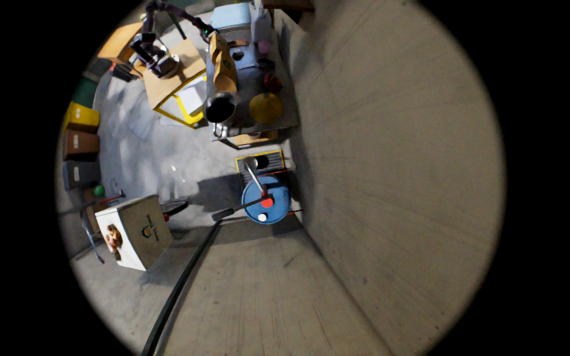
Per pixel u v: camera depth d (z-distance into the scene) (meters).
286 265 0.779
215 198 1.530
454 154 0.082
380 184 0.275
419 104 0.121
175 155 1.354
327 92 0.395
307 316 0.393
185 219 1.496
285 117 0.718
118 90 0.833
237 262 0.858
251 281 0.665
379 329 0.195
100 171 0.993
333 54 0.275
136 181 1.262
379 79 0.182
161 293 0.450
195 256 0.823
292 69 0.619
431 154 0.128
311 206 0.885
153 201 0.703
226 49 0.467
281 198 0.975
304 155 0.823
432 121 0.108
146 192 1.325
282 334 0.315
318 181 0.687
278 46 0.620
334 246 0.601
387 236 0.258
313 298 0.489
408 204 0.194
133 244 0.413
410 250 0.179
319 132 0.551
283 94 0.692
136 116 1.096
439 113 0.090
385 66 0.150
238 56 0.579
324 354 0.190
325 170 0.580
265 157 1.484
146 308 0.281
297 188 1.193
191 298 0.485
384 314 0.204
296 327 0.343
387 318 0.185
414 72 0.099
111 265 0.461
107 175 1.068
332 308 0.403
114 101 0.859
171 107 1.227
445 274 0.075
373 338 0.183
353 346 0.186
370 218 0.327
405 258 0.190
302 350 0.227
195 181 1.455
